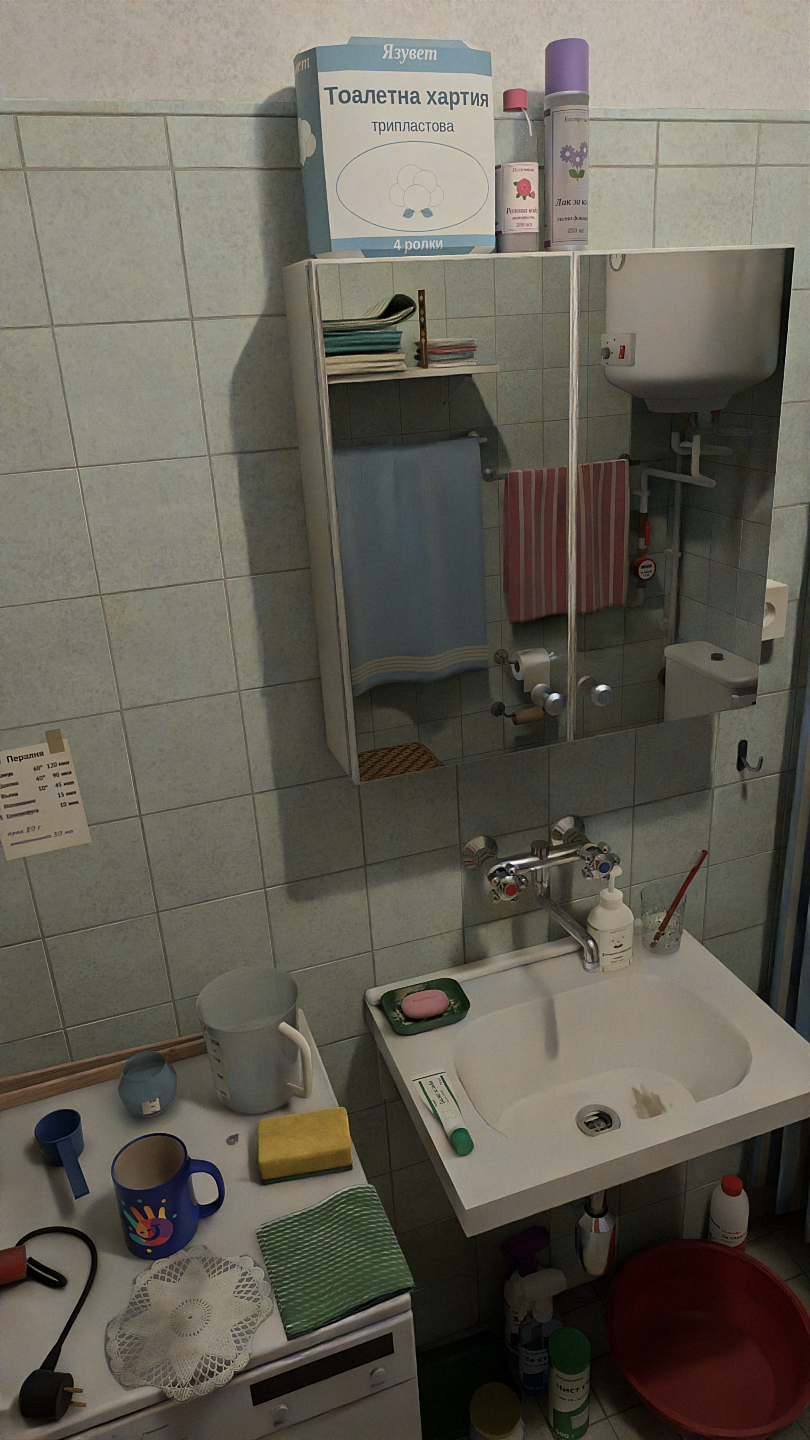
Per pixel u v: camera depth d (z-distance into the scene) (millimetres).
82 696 1196
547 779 1474
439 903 1485
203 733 1265
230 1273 1032
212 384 1124
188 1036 1357
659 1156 1212
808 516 1470
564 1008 1484
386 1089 1560
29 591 1134
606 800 1526
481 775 1431
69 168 1007
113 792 1251
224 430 1146
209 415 1134
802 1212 2044
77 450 1100
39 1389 894
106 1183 1153
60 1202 1131
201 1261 1047
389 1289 994
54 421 1082
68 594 1149
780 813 1662
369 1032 1526
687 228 1252
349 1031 1511
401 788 1393
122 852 1283
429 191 1024
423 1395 1732
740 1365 1750
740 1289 1827
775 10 1202
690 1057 1468
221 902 1358
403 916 1471
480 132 1024
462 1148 1193
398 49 969
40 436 1082
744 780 1610
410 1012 1423
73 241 1030
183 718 1249
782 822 1671
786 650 1544
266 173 1069
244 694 1265
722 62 1202
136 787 1259
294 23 1036
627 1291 1807
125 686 1210
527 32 1116
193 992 1393
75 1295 1019
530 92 1139
